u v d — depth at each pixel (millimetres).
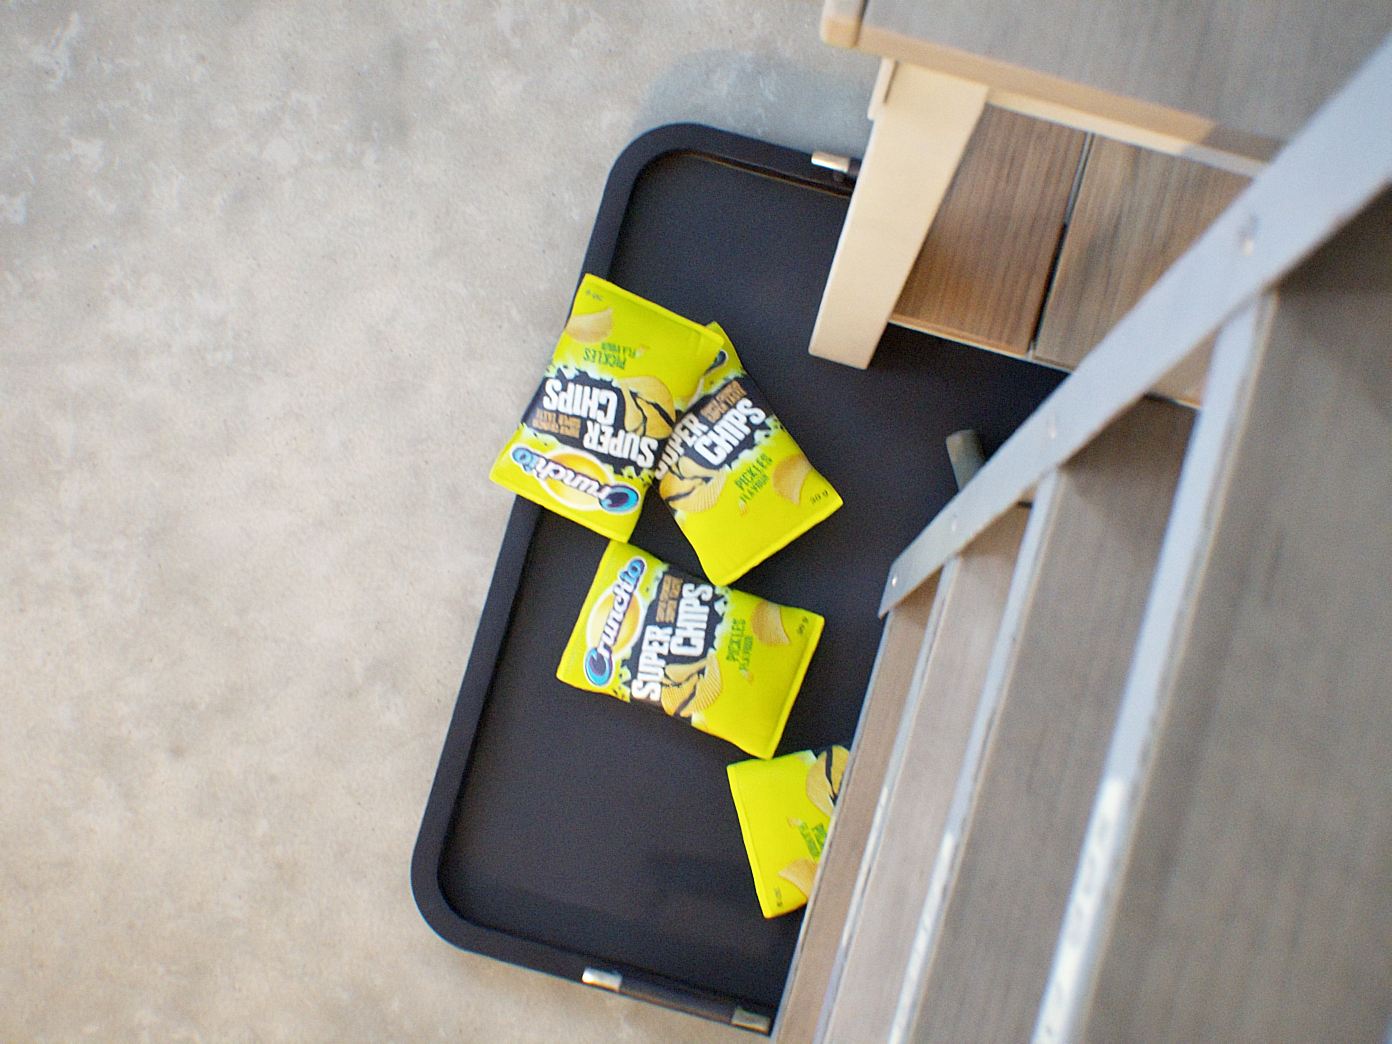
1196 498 677
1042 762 1006
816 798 1845
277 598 1912
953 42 1057
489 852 1881
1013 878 1001
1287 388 658
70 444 1924
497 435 1926
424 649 1909
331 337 1933
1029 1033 994
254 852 1892
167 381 1929
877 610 1902
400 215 1943
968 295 1716
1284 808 646
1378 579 652
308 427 1926
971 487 1382
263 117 1951
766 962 1874
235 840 1893
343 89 1954
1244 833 645
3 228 1941
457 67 1956
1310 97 1055
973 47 1057
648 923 1877
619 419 1857
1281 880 644
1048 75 1056
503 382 1930
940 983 996
